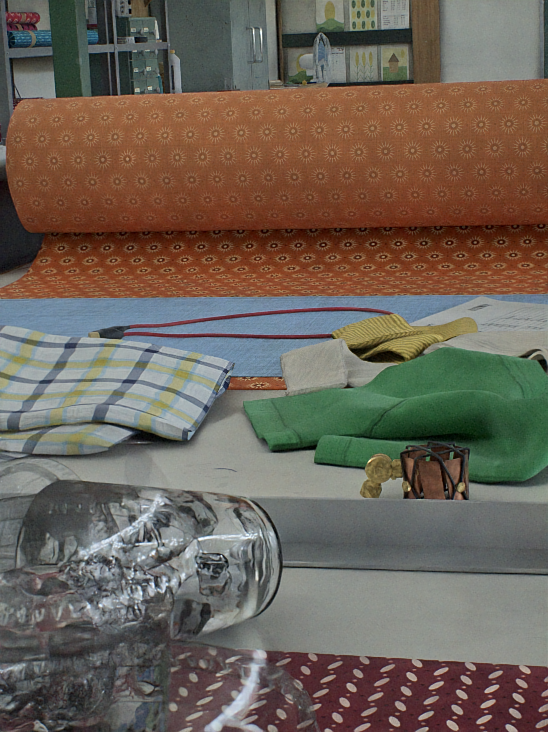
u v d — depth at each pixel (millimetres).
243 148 1705
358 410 1013
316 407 1082
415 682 636
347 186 1695
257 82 8801
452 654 665
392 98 1688
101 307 1581
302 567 783
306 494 907
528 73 11211
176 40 8260
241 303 1566
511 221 1703
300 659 665
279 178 1705
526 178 1649
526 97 1652
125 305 1586
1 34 4953
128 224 1788
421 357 1133
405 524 797
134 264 1815
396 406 998
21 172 1766
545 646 669
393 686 633
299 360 1197
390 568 772
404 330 1333
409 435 997
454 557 777
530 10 11109
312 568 780
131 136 1735
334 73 11481
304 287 1653
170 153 1723
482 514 787
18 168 1765
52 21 2074
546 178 1645
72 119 1760
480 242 1753
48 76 6797
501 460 931
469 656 662
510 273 1677
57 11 2069
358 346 1248
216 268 1781
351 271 1732
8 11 6193
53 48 2082
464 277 1669
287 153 1694
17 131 1768
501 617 704
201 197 1737
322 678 644
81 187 1759
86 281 1767
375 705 616
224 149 1709
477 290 1583
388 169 1675
